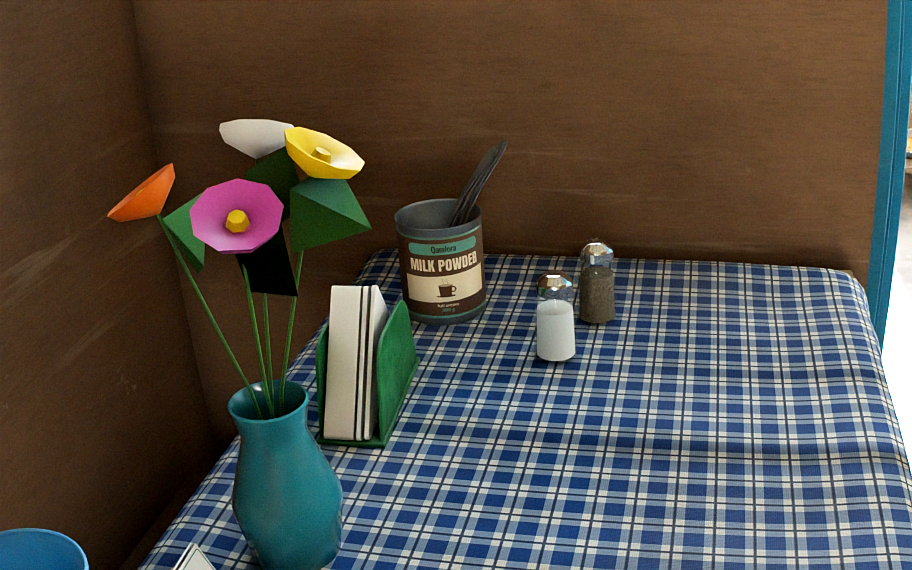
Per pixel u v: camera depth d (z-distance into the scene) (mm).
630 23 1055
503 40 1099
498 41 1100
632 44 1065
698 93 1070
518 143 1148
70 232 1091
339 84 1169
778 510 685
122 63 1174
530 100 1122
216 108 1222
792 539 653
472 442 803
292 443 628
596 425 812
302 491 632
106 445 1176
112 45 1148
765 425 788
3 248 971
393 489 750
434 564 666
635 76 1080
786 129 1062
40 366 1042
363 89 1165
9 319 985
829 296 984
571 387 871
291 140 550
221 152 1247
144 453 1266
